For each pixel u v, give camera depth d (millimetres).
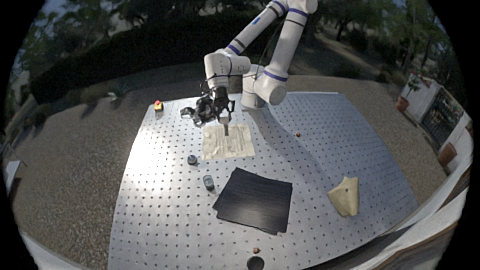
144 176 861
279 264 558
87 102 2895
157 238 629
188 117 1213
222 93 766
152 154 979
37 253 334
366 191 755
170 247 606
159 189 809
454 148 1255
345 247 576
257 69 1011
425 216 533
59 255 785
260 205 740
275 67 921
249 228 680
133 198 761
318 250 581
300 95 1418
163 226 673
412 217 896
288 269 539
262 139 1050
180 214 721
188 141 1046
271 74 935
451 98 2105
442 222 224
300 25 747
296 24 745
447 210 264
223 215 709
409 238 406
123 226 647
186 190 812
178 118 1208
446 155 1408
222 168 906
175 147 1012
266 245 622
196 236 651
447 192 523
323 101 1363
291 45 825
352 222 647
